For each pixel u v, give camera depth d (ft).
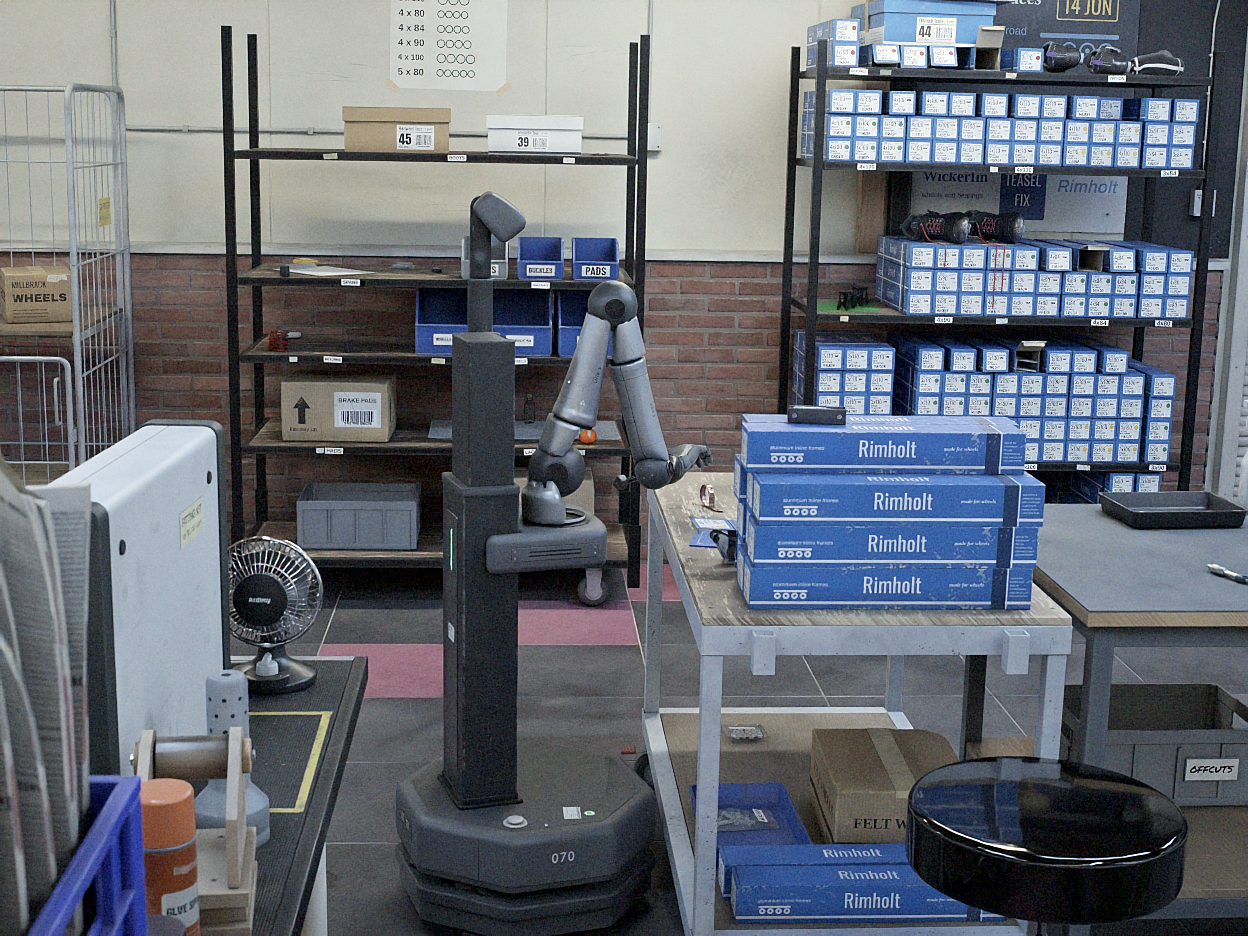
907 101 17.847
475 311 11.303
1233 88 20.757
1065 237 21.011
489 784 11.230
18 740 3.257
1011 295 18.353
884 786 10.799
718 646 9.522
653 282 20.299
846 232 20.821
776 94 20.433
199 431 7.362
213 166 20.169
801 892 10.076
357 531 18.741
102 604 5.911
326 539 18.751
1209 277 20.736
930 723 15.406
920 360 18.447
